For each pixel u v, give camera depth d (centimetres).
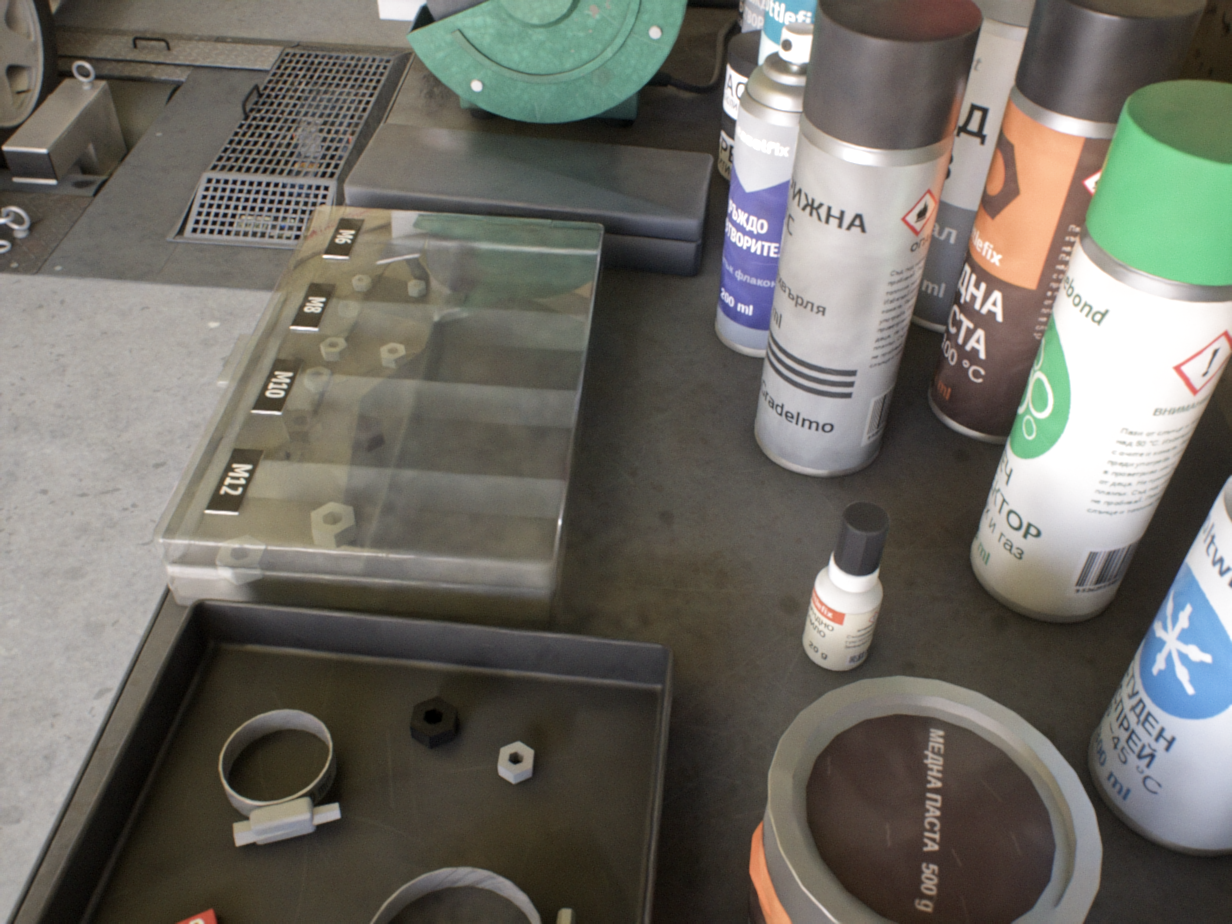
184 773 45.7
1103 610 53.4
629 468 59.6
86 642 193.8
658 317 69.2
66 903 40.1
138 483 221.3
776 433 59.1
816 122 48.3
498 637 48.2
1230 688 39.1
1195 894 43.7
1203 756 41.3
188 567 53.9
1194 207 39.1
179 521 214.4
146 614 198.4
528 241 72.3
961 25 45.5
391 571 54.0
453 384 64.1
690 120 87.7
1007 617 53.1
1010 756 39.3
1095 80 48.6
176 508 216.8
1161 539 57.1
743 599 53.4
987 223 55.5
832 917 34.5
